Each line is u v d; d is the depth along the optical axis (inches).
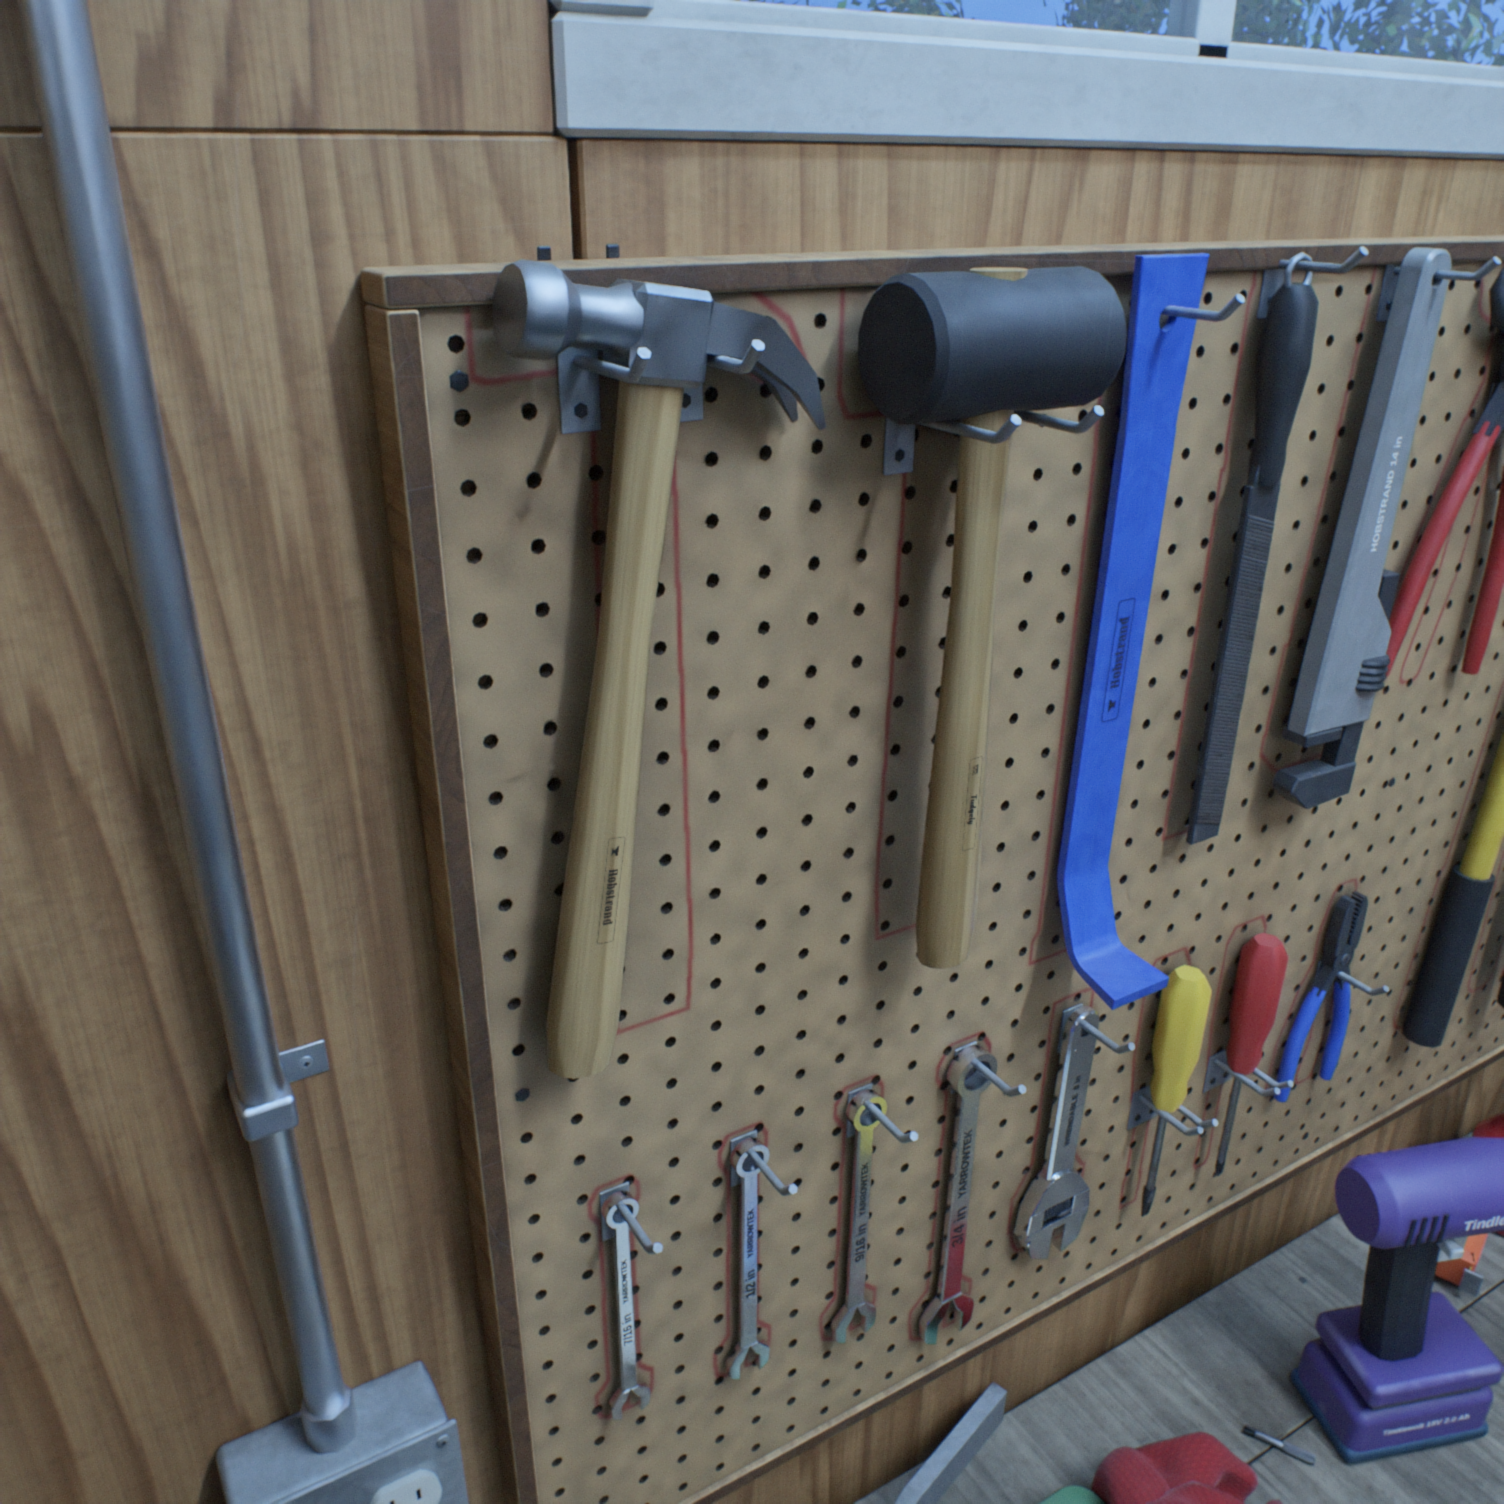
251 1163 21.52
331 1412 22.88
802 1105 26.81
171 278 16.14
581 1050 21.56
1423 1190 32.38
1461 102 27.30
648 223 19.12
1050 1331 37.97
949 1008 28.17
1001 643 24.85
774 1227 27.82
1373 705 32.69
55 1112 19.38
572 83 17.65
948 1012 28.50
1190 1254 40.89
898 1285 31.13
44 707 17.21
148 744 18.11
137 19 14.95
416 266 17.35
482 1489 27.52
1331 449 27.98
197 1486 23.44
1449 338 28.75
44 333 15.64
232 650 18.25
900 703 24.11
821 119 19.77
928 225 21.68
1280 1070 36.85
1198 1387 38.03
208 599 17.82
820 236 20.69
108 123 14.47
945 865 24.02
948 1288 31.62
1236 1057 34.19
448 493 18.04
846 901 25.28
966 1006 28.46
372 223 17.13
